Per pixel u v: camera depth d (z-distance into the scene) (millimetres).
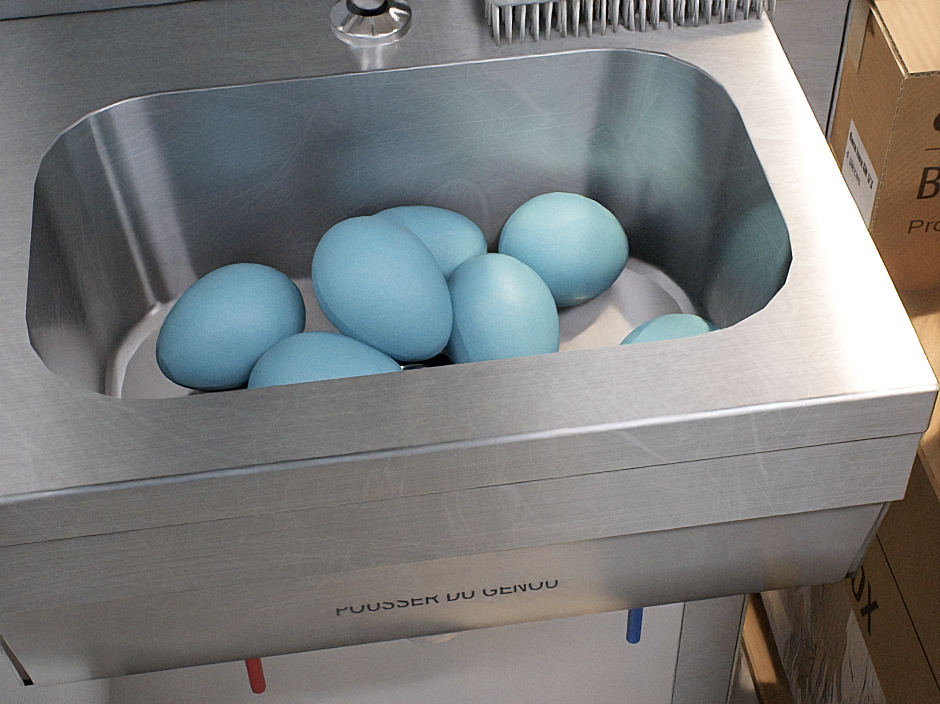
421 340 765
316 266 770
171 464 622
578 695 1399
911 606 1134
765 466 668
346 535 661
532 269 800
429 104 812
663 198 847
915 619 1129
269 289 790
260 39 813
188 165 815
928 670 1116
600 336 840
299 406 642
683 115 812
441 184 845
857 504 696
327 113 807
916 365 650
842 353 656
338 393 646
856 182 1166
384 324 758
